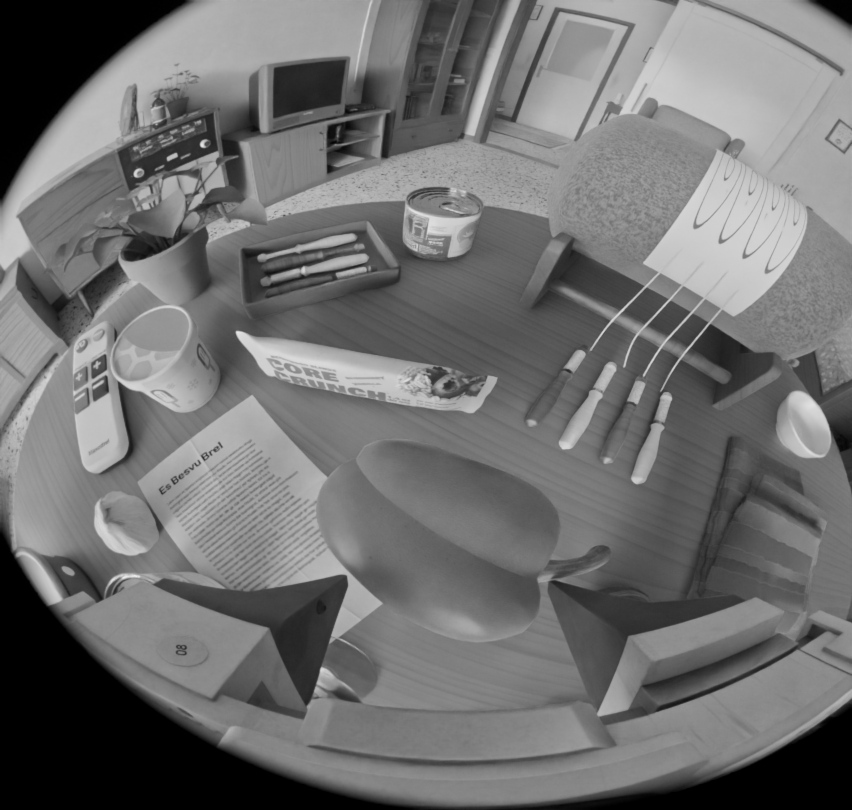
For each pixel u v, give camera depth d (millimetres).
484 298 316
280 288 251
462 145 2542
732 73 1179
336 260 283
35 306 469
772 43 764
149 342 145
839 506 264
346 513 88
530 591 81
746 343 273
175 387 157
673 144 188
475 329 291
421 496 91
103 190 542
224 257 277
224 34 485
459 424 237
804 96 1010
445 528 87
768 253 189
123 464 143
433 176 1989
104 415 142
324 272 288
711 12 766
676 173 189
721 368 300
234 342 228
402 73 1426
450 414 240
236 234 301
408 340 269
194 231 189
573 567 107
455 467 102
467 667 135
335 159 1769
